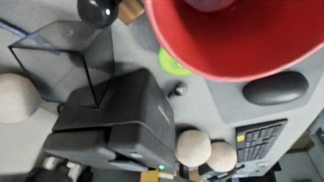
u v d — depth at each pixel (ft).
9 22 0.513
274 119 1.004
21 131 0.984
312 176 7.603
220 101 0.842
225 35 0.355
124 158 0.601
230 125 1.126
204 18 0.412
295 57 0.227
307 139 7.385
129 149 0.456
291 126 1.087
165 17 0.241
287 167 8.651
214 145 1.355
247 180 5.226
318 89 0.689
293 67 0.575
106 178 1.570
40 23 0.517
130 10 0.406
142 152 0.480
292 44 0.234
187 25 0.344
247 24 0.334
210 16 0.418
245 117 0.980
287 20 0.247
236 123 1.091
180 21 0.320
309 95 0.720
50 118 1.221
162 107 0.726
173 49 0.245
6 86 0.642
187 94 0.832
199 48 0.312
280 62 0.246
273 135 1.128
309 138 7.241
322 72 0.575
